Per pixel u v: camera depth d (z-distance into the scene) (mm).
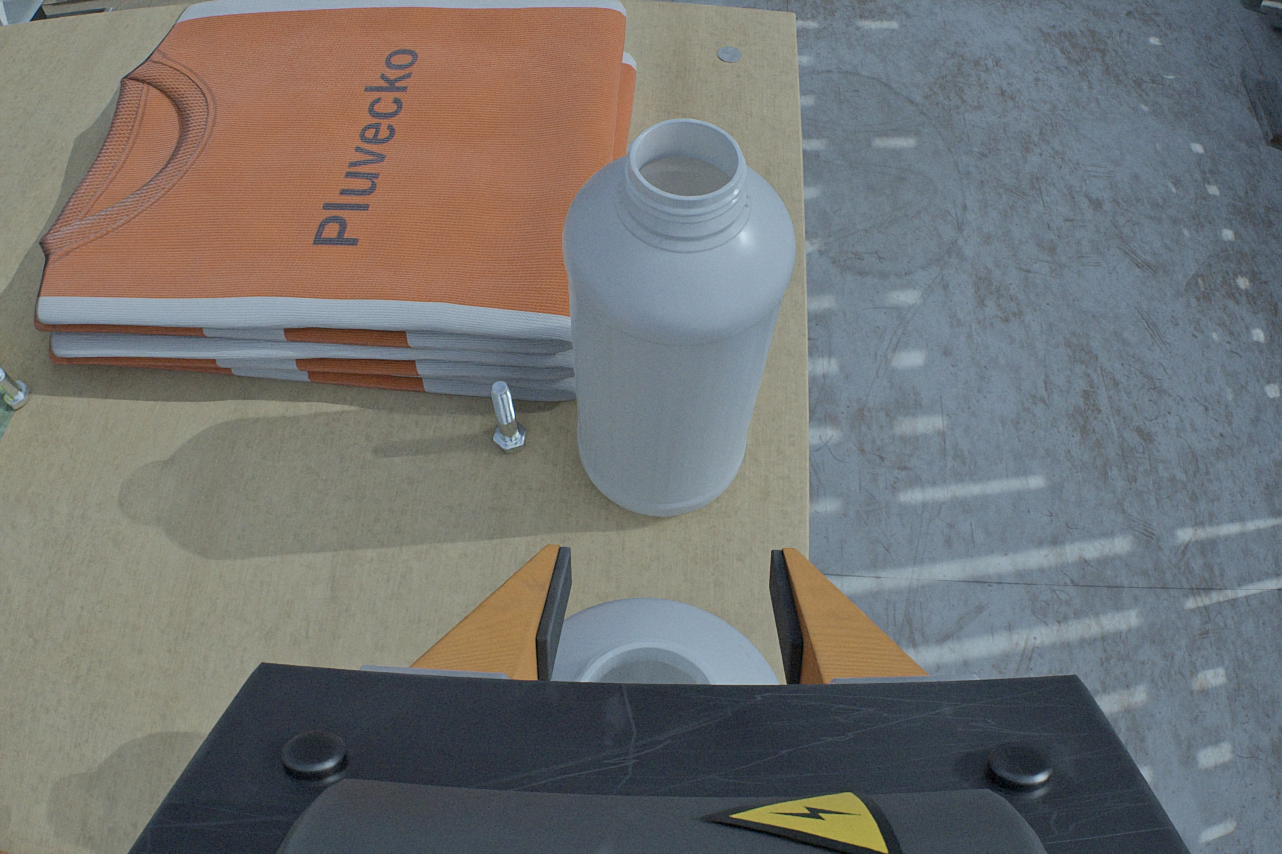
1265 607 1290
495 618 135
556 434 510
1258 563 1325
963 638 1272
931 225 1611
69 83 645
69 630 448
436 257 491
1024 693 89
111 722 427
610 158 526
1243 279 1593
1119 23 1940
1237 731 1199
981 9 1919
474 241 497
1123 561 1327
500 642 127
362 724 85
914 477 1386
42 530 473
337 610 461
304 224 501
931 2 1919
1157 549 1336
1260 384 1483
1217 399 1465
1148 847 66
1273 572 1318
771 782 78
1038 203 1649
